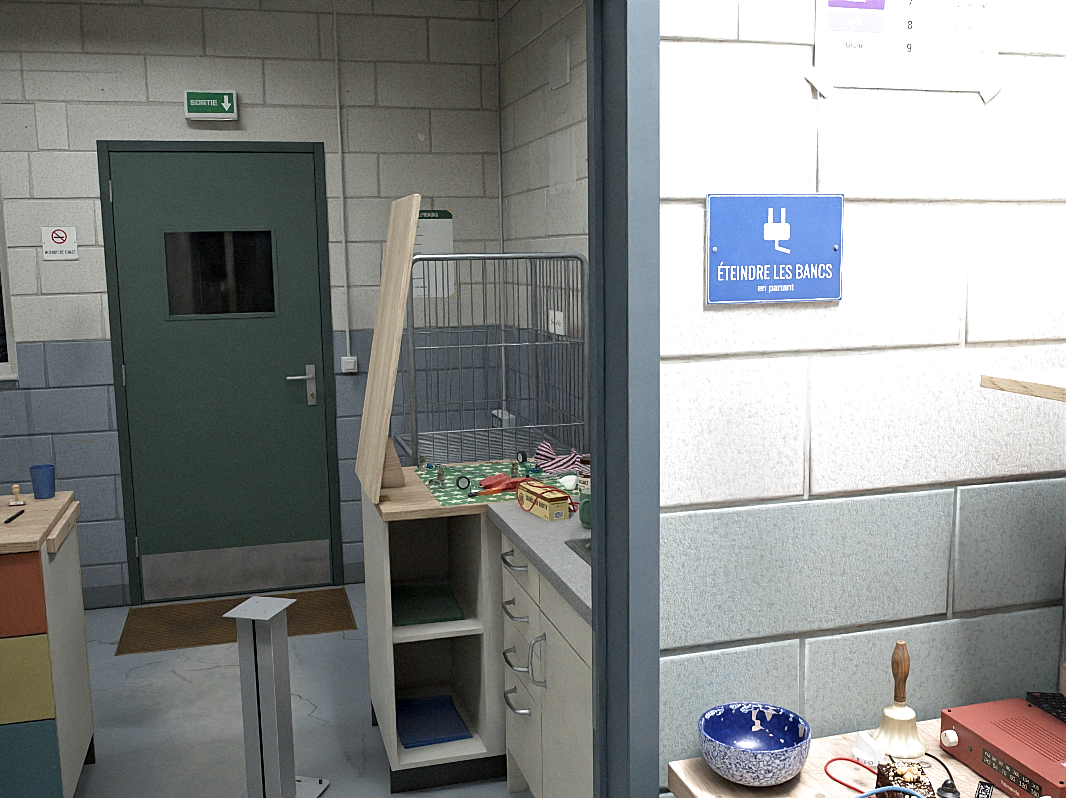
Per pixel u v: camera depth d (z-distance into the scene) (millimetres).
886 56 1426
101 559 4773
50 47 4432
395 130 4873
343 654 4207
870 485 1513
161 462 4788
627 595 1428
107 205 4571
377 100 4835
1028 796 1308
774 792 1369
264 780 3015
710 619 1471
